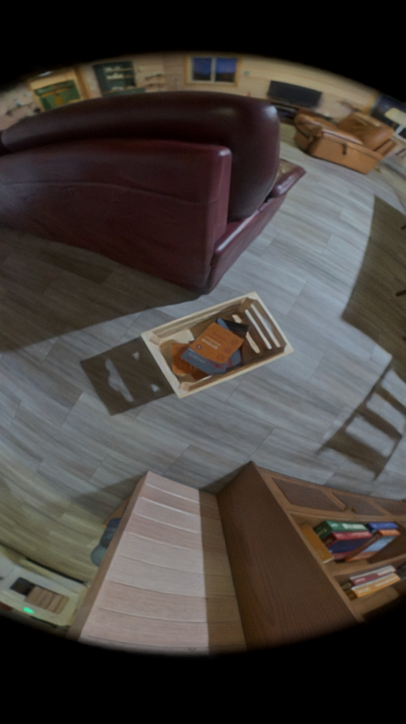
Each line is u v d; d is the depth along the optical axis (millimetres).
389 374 964
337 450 929
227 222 542
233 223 541
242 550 411
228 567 354
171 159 186
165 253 598
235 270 1014
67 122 130
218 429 948
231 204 417
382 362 971
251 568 301
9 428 943
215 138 179
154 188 281
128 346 982
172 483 891
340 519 461
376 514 520
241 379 968
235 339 791
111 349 981
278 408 955
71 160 216
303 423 947
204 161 179
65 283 1013
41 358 978
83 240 788
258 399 959
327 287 1008
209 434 946
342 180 1125
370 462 915
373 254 1035
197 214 330
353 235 1048
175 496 779
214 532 572
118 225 497
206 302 999
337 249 1033
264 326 831
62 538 858
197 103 91
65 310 999
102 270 1018
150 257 702
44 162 220
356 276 1017
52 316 997
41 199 419
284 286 1007
